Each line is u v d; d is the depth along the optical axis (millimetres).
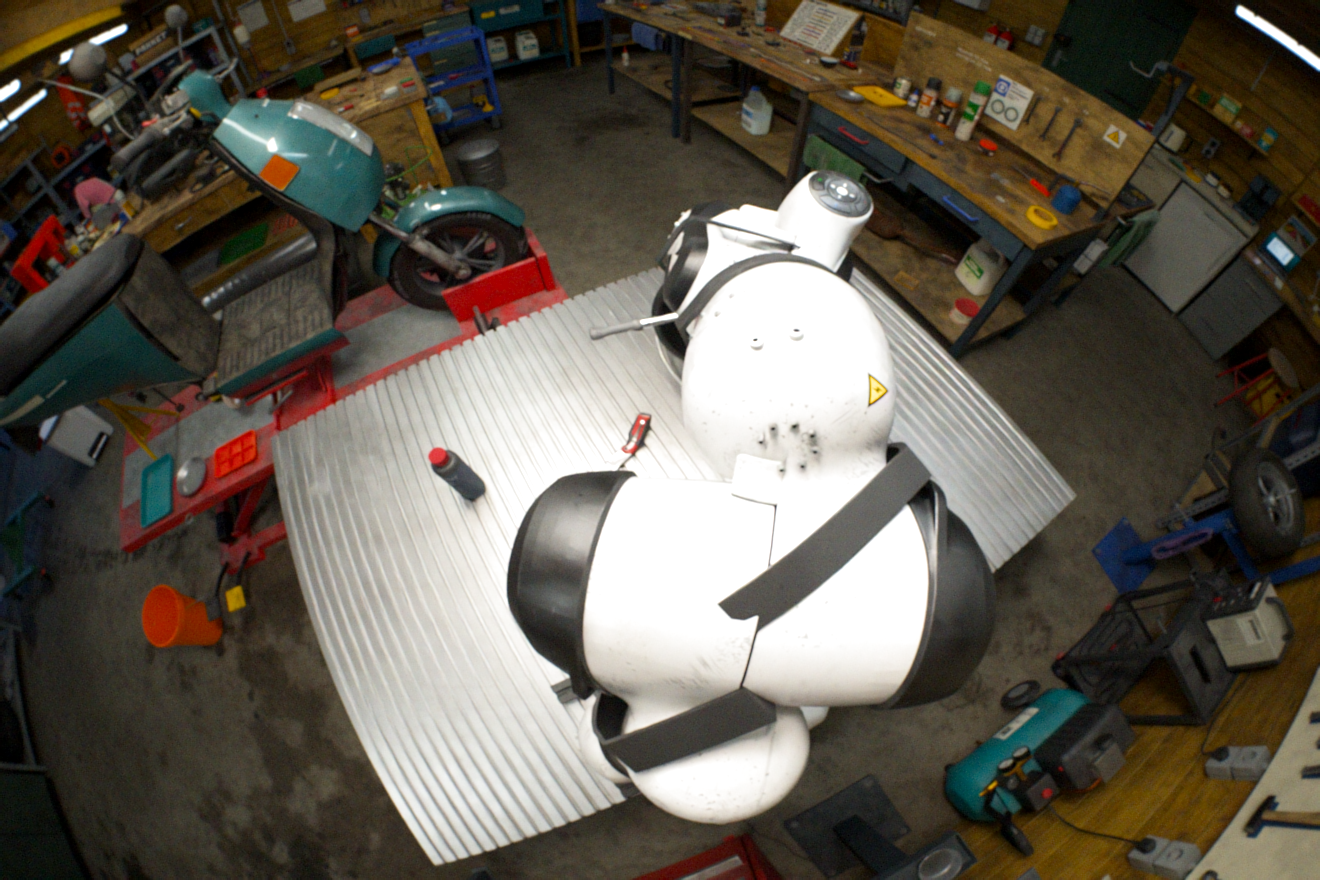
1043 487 990
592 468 991
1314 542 927
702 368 203
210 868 797
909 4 2760
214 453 1181
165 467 1168
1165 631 950
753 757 190
